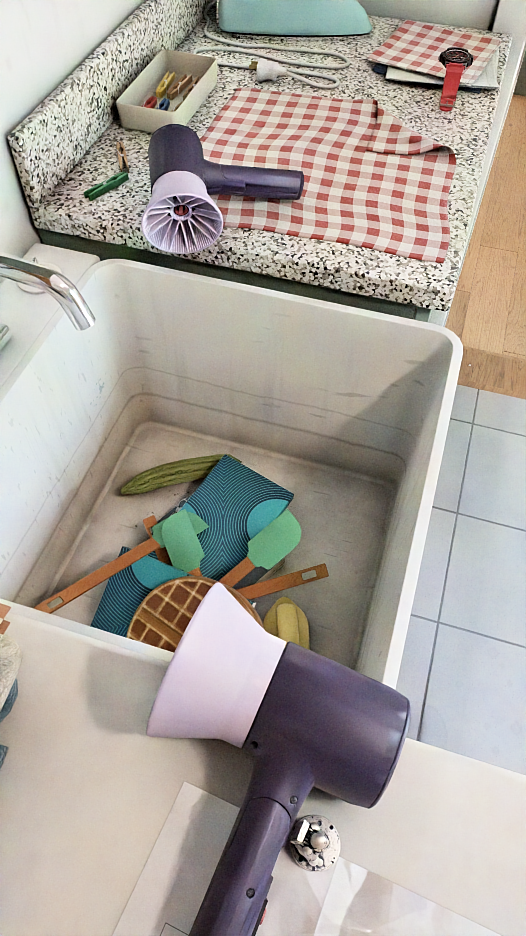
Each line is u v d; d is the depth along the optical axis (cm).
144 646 61.4
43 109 89.8
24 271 63.0
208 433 115.1
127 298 97.5
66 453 95.5
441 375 88.2
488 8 125.4
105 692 47.0
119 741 45.1
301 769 38.7
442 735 139.8
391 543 91.7
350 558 102.2
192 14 124.8
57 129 93.2
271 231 90.8
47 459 91.0
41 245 95.4
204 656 38.9
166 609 87.7
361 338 90.1
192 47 122.7
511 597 157.8
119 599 93.5
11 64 84.4
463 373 198.7
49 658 48.4
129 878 40.6
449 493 174.7
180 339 100.5
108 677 47.6
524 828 42.2
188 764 44.3
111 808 42.8
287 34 123.8
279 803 38.6
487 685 145.8
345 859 41.2
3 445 80.7
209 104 110.7
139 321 100.2
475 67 114.9
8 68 84.1
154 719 39.1
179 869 40.8
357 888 40.2
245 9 121.4
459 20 128.3
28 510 89.1
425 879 40.6
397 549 80.9
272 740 39.0
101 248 96.9
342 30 123.3
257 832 37.5
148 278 93.6
